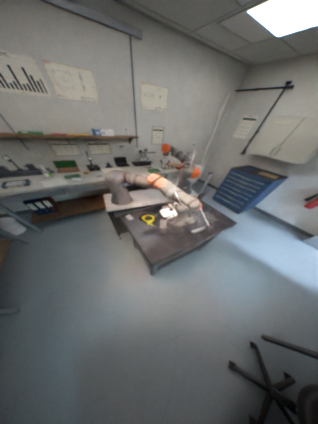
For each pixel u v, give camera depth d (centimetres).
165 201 146.3
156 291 130.4
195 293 132.1
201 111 210.4
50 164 168.3
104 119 158.2
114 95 145.4
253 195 209.9
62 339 98.1
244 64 185.2
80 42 109.3
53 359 90.0
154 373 88.9
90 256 155.0
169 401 80.7
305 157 163.2
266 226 231.3
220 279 146.1
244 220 240.1
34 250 155.0
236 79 196.6
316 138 149.7
